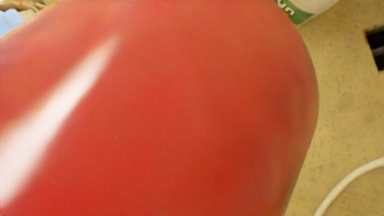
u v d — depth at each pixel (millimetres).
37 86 86
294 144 122
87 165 77
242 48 115
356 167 467
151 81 94
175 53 102
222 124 98
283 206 117
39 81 88
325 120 467
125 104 88
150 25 107
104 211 74
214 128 96
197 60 104
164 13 111
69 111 83
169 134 89
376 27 486
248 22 122
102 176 77
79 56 94
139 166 81
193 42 107
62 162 76
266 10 130
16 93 85
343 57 476
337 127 468
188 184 86
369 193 467
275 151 111
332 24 477
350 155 467
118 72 93
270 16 130
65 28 103
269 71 118
